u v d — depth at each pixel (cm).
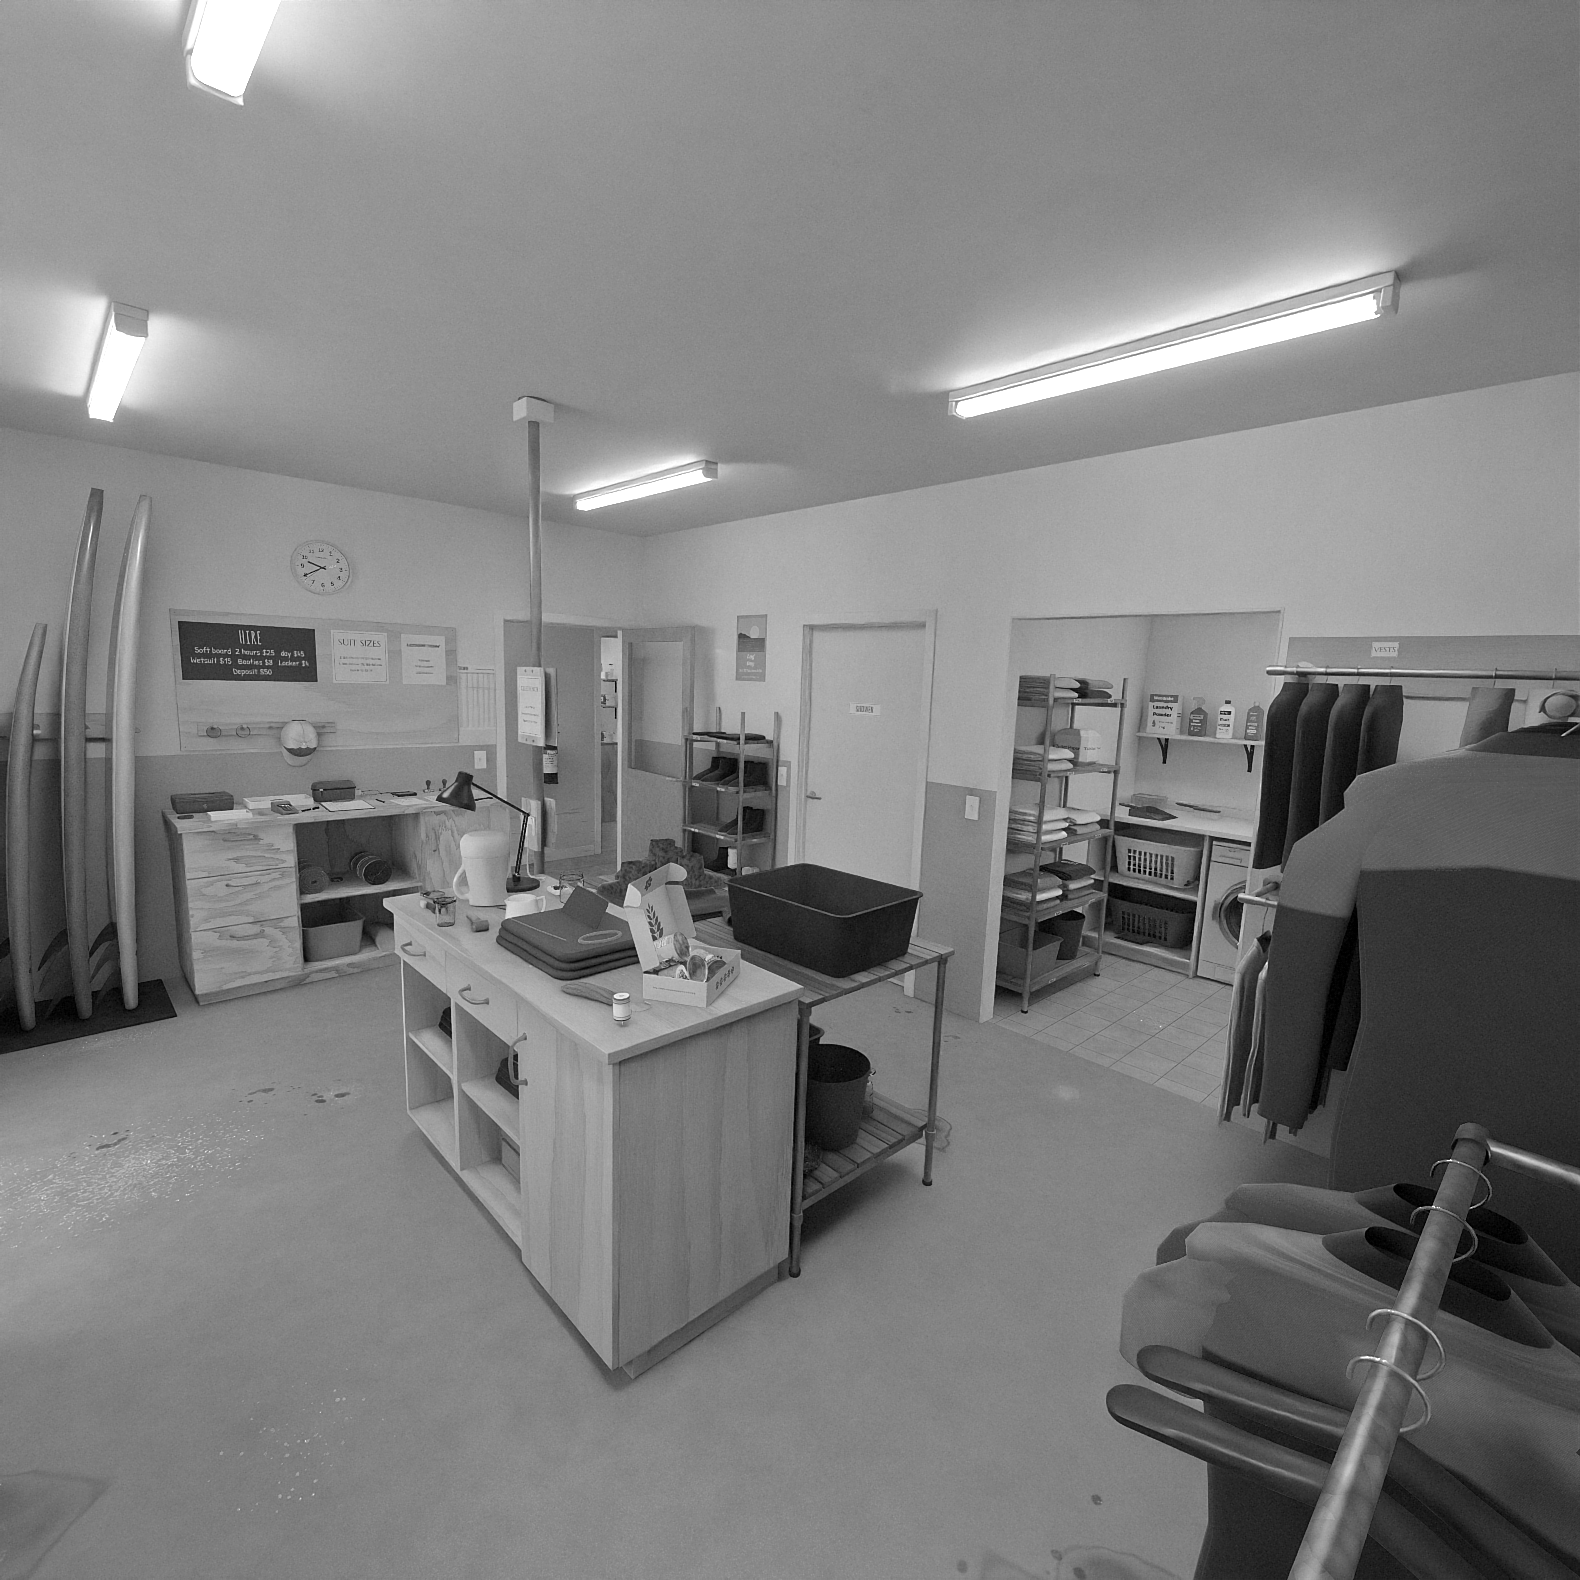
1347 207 160.7
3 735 367.7
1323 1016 128.3
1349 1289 83.2
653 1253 191.6
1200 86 130.0
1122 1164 290.5
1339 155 145.3
